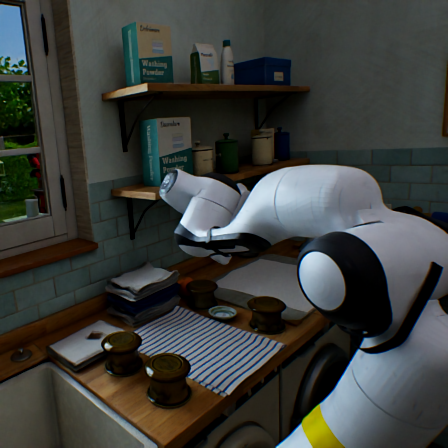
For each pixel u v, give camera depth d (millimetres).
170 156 1454
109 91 1459
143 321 1368
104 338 1128
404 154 1696
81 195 1481
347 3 1757
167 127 1429
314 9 1868
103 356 1184
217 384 1002
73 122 1428
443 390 405
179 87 1334
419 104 1626
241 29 1944
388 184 1765
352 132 1842
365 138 1804
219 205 793
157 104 1623
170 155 1453
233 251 711
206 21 1771
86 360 1130
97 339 1232
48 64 1398
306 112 1989
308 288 458
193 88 1380
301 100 1997
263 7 2048
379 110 1740
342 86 1837
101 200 1477
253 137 1813
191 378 1039
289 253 1950
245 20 1958
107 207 1499
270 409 1297
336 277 423
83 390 1055
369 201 487
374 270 410
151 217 1656
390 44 1663
